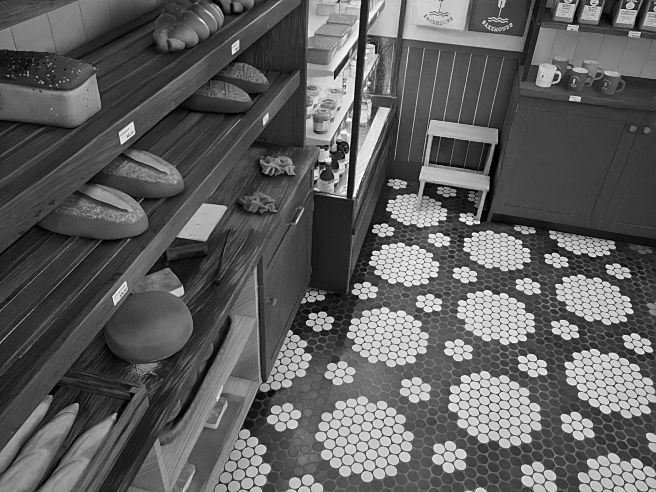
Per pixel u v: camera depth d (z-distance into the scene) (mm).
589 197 3090
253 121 1721
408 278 2912
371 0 2848
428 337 2578
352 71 2898
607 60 3012
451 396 2314
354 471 2026
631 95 2803
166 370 1338
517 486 2005
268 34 2054
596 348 2566
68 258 1183
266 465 2031
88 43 1405
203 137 1838
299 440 2119
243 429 2148
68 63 987
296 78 2074
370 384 2347
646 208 3047
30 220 834
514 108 2970
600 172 2996
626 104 2745
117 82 1213
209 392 1724
